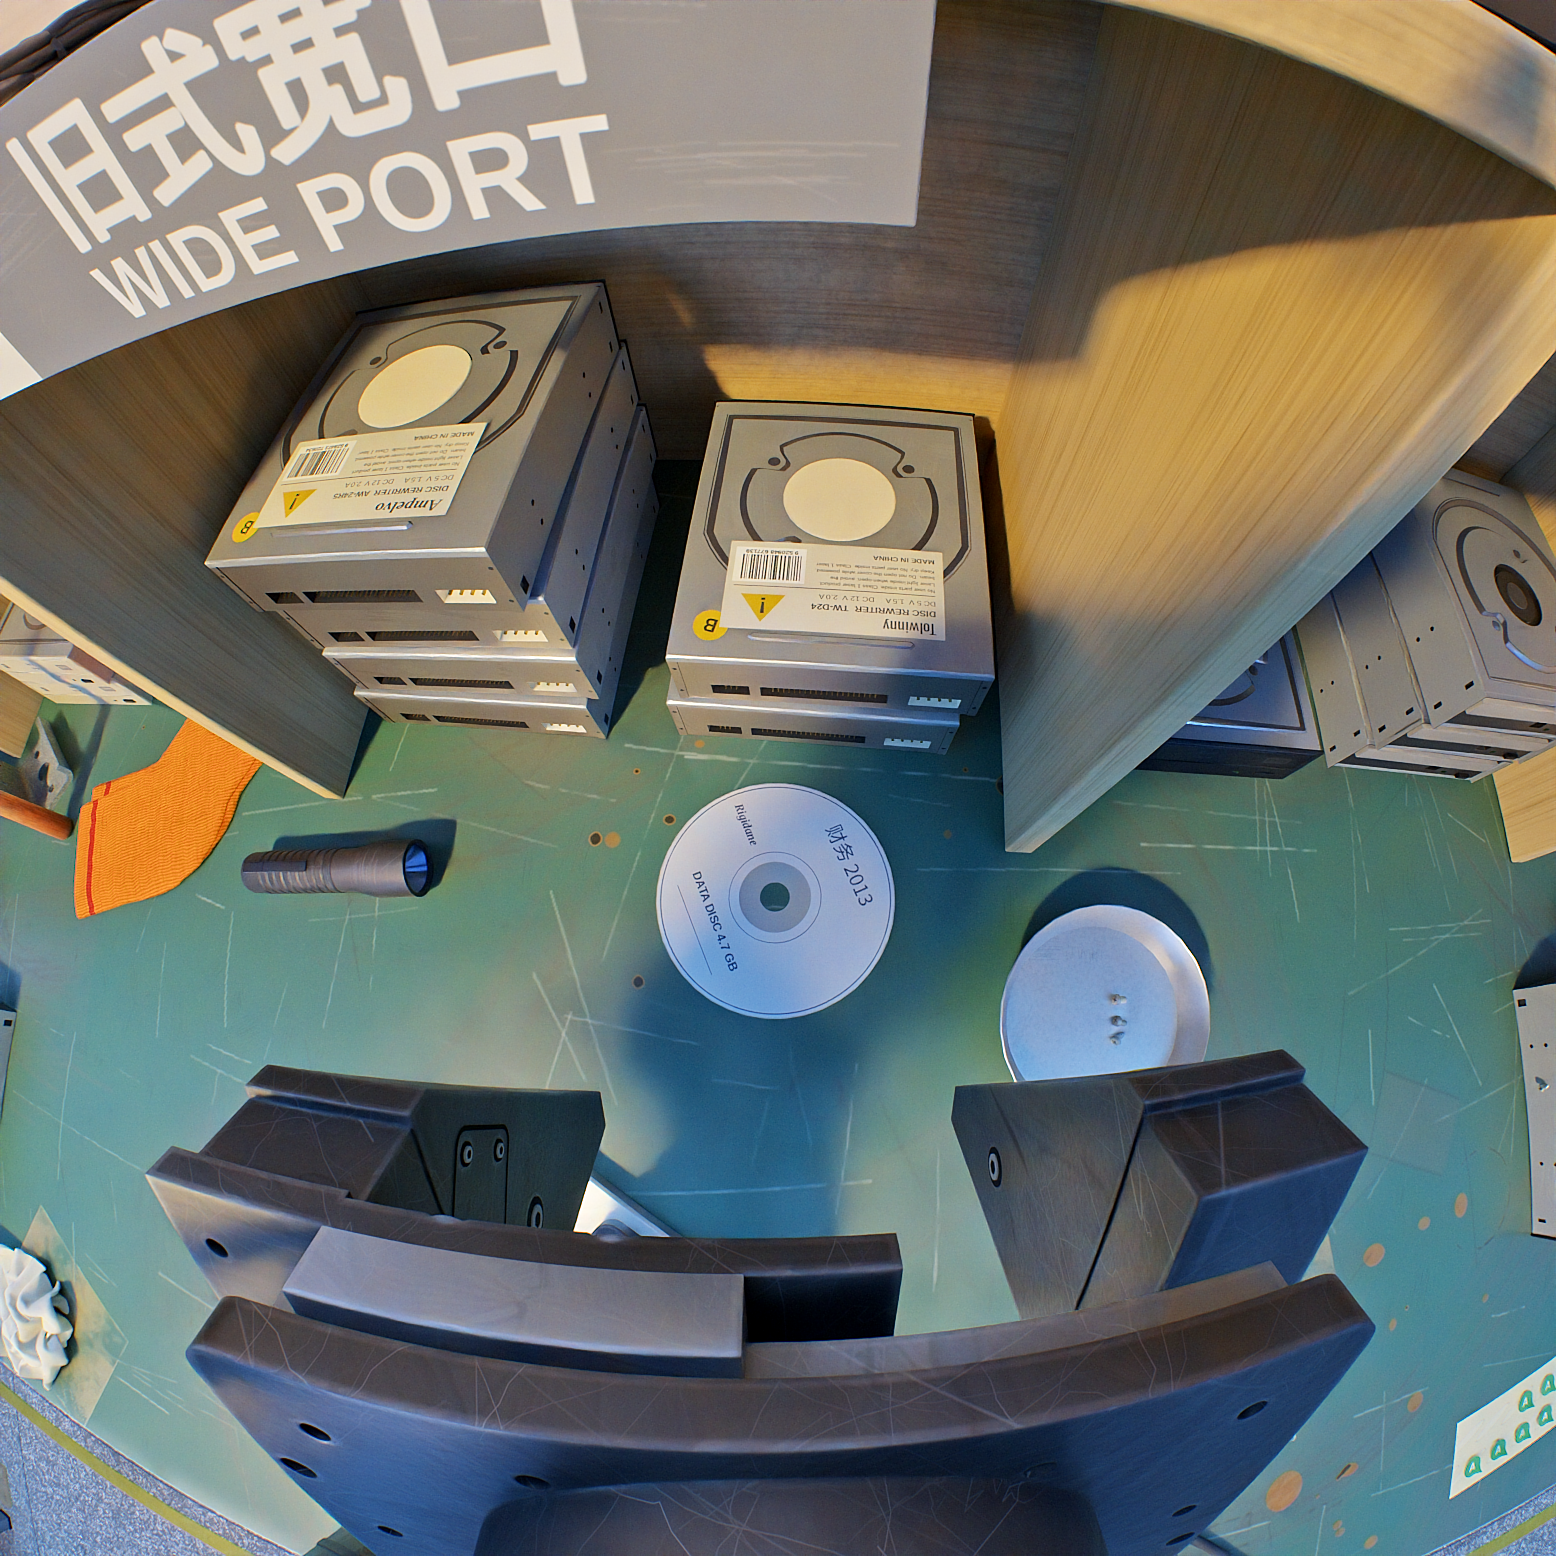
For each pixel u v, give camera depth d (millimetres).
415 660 305
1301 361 110
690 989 323
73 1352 214
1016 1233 105
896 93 53
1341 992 311
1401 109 64
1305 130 90
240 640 268
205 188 54
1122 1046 297
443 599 249
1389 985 310
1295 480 118
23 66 68
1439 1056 292
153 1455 196
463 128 55
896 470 336
